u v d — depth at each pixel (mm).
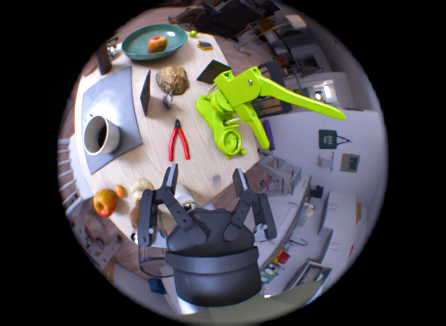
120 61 97
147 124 226
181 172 300
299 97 130
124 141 185
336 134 850
